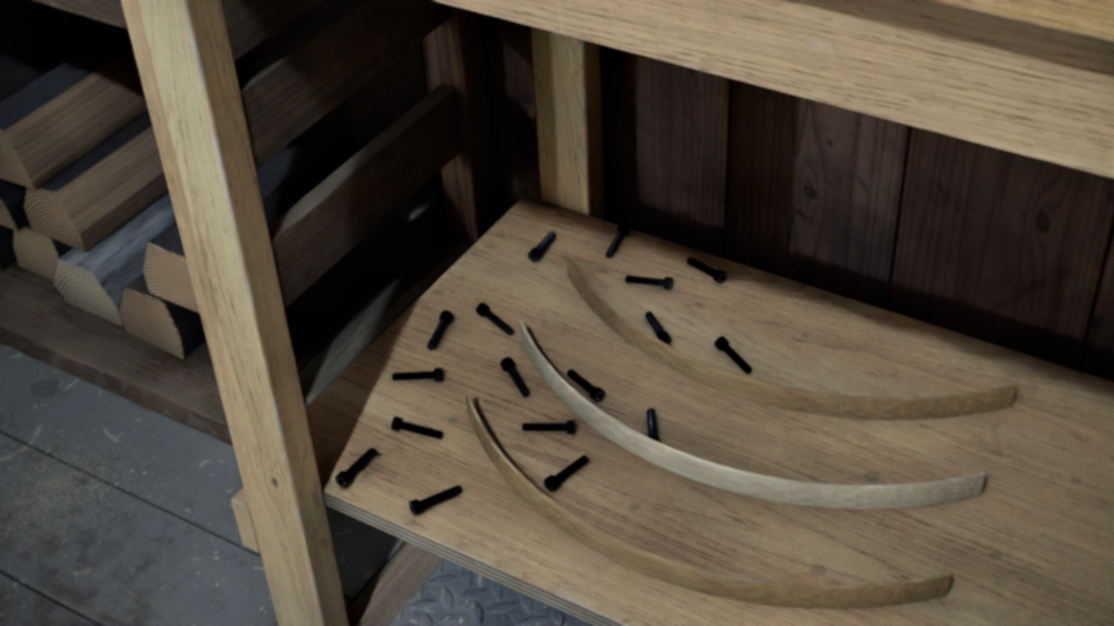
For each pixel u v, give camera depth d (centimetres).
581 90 146.1
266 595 143.8
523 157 165.0
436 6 148.8
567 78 146.2
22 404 166.2
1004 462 125.8
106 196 159.8
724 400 133.0
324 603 132.2
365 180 147.3
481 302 145.0
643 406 132.9
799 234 150.7
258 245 108.2
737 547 119.8
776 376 135.2
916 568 117.4
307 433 121.4
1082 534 119.4
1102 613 113.3
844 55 68.7
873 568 117.6
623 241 151.6
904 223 143.2
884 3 66.1
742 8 70.1
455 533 122.2
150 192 164.3
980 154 134.4
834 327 140.0
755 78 72.1
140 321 156.1
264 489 124.6
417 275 164.9
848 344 138.1
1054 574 116.4
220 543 149.1
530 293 145.8
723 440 129.2
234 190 103.9
